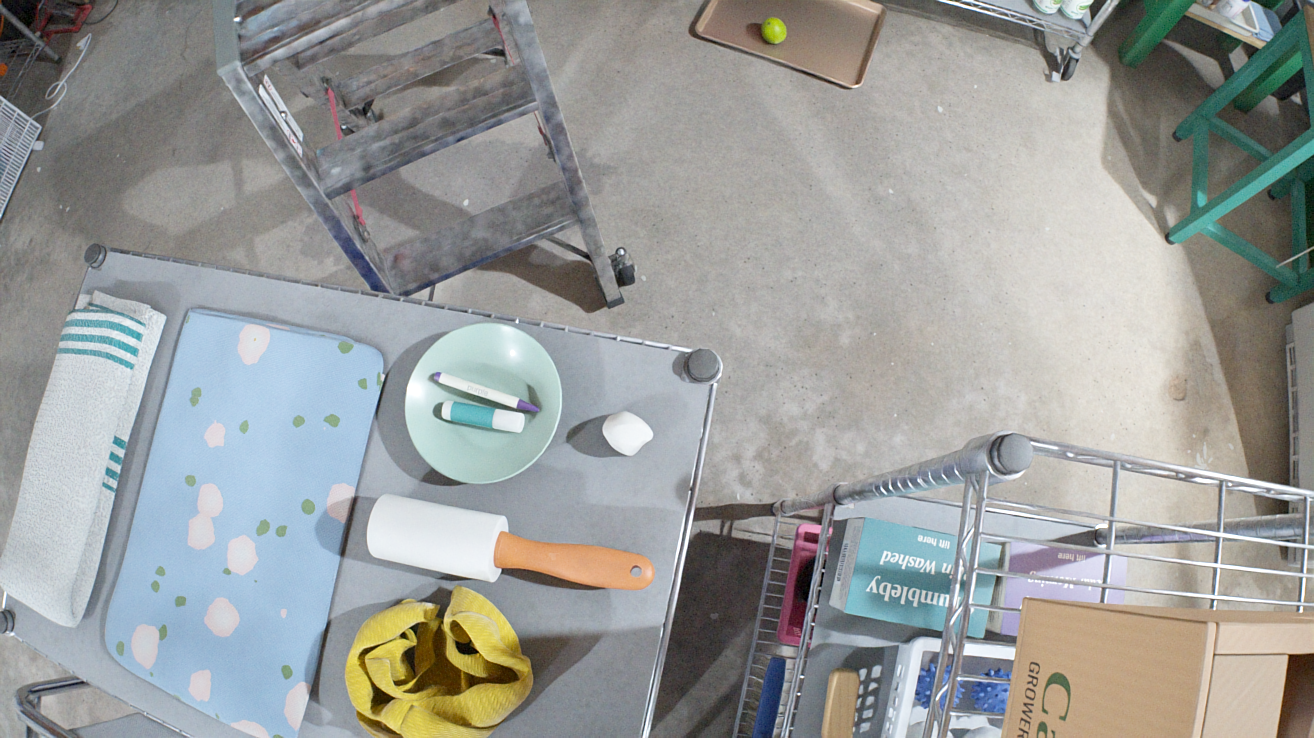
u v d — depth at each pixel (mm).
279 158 856
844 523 798
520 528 522
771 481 1346
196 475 529
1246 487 391
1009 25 1621
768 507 1334
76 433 516
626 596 508
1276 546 1260
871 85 1568
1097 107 1555
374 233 1501
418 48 1285
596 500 526
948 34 1611
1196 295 1421
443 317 565
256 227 1518
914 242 1463
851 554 738
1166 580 1260
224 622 497
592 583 479
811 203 1490
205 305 576
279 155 852
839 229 1474
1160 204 1483
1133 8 1651
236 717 460
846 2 1637
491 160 1537
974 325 1414
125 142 1613
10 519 1348
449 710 447
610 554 484
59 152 1626
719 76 1580
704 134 1539
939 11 1631
